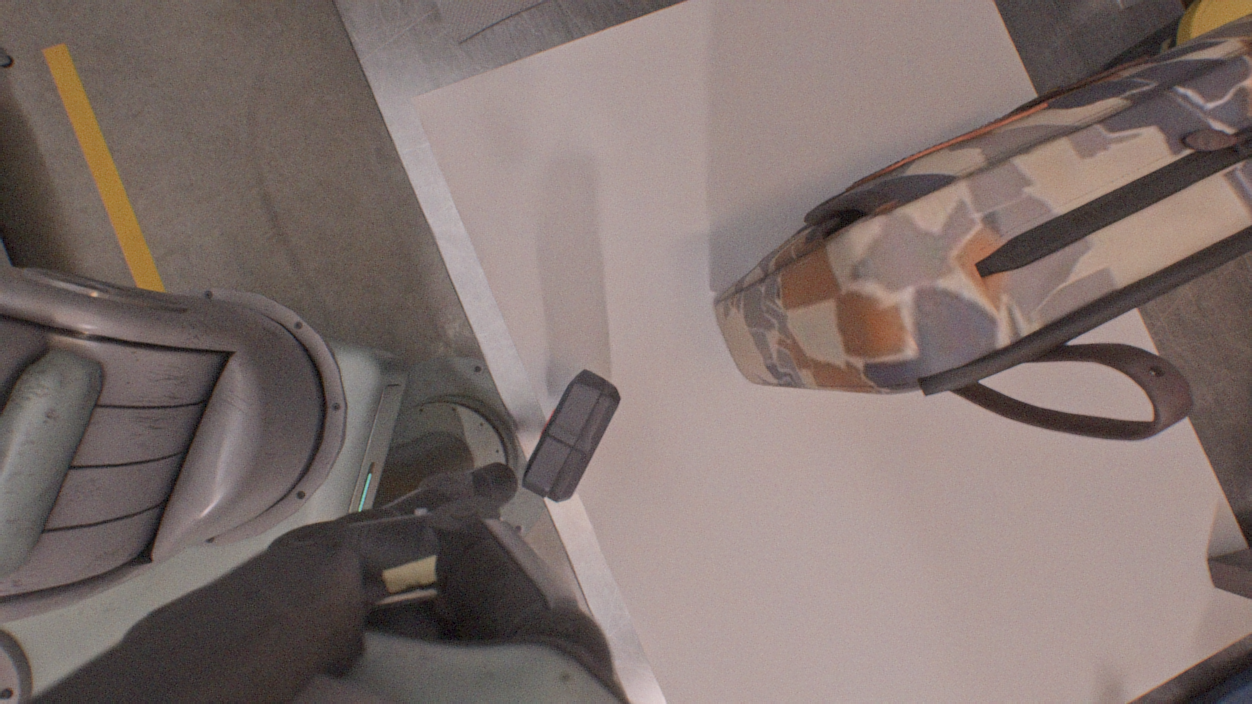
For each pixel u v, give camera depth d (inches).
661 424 13.75
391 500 24.99
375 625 4.12
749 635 13.55
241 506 10.41
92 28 45.40
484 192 13.78
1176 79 7.34
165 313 8.73
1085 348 6.02
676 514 13.61
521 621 2.96
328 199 46.11
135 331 8.05
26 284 7.46
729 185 14.40
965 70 15.29
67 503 7.82
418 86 13.92
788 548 13.80
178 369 8.80
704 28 14.67
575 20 14.44
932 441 14.37
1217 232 6.84
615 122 14.24
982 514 14.35
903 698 13.78
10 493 6.93
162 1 46.09
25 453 6.96
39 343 7.13
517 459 44.09
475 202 13.74
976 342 6.40
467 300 13.62
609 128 14.21
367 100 47.05
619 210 14.07
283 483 11.41
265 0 46.90
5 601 7.53
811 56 14.89
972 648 14.05
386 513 5.17
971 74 15.30
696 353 13.97
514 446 43.51
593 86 14.26
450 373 44.12
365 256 46.03
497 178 13.84
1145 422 5.88
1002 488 14.45
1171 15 16.16
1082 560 14.51
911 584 14.03
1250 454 15.30
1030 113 7.83
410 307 46.05
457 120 13.86
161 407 8.75
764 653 13.55
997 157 6.77
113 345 7.87
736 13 14.79
